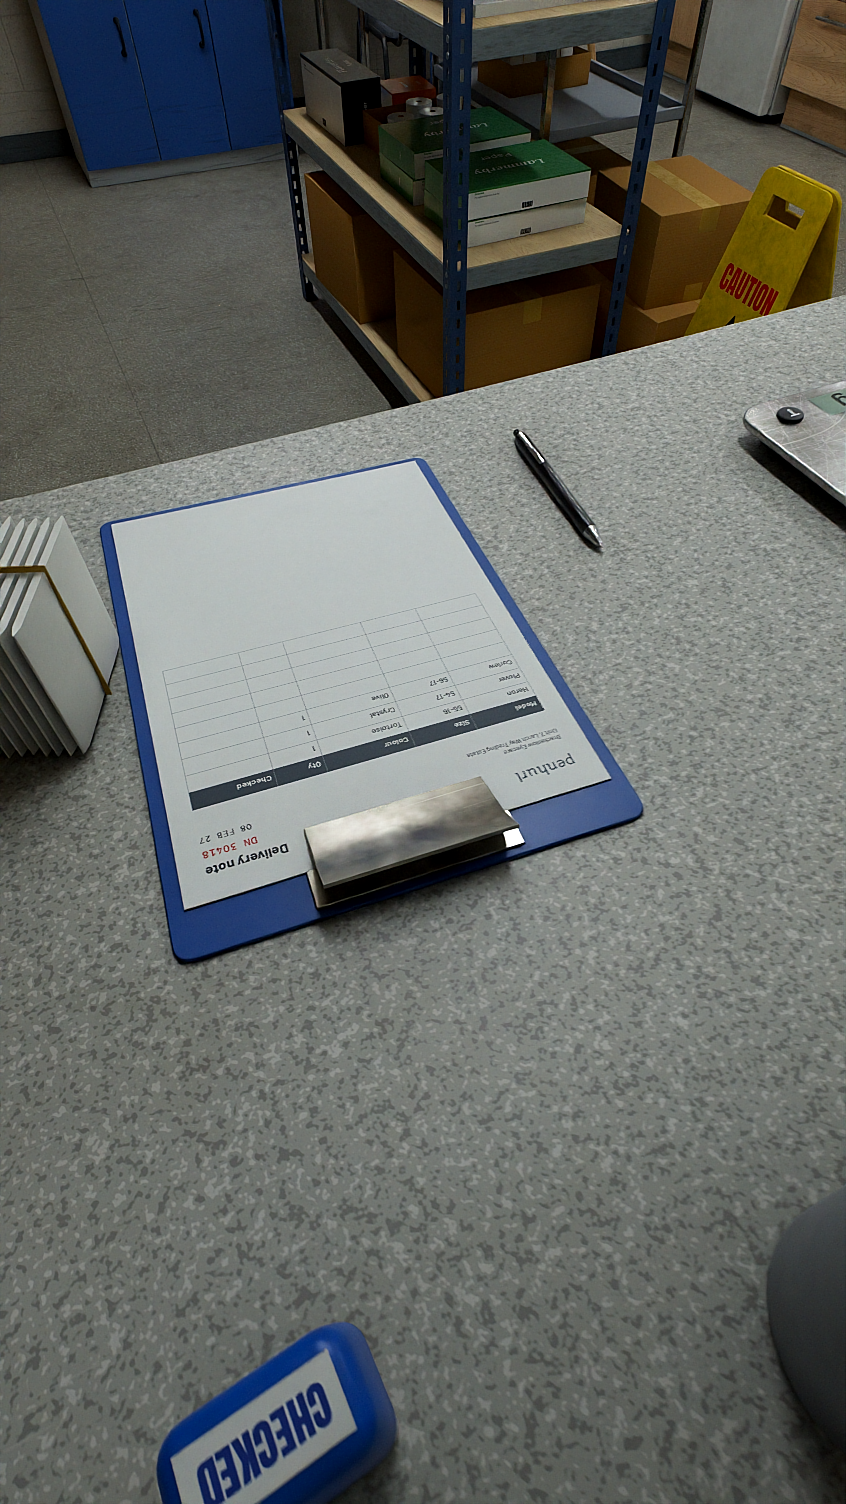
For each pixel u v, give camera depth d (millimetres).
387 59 3227
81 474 2167
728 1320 270
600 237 1814
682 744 418
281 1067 321
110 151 3366
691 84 2181
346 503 545
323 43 3687
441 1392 259
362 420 617
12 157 3623
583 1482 247
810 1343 238
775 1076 316
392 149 1956
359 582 495
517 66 2323
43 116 3577
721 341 680
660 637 467
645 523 532
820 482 529
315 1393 201
